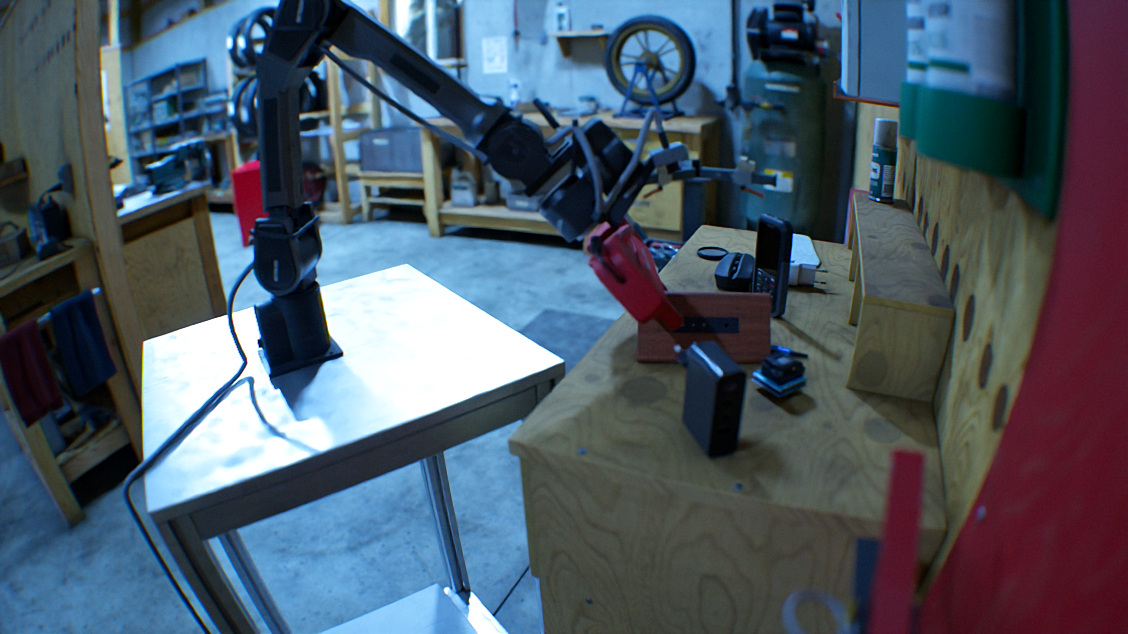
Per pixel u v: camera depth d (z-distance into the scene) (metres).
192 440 0.512
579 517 0.541
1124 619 0.100
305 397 0.597
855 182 2.923
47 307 1.352
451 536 1.197
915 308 0.528
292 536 1.576
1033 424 0.242
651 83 3.687
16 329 1.172
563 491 0.536
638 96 3.528
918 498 0.263
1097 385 0.173
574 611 0.608
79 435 1.583
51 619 1.026
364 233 4.537
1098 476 0.155
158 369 0.647
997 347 0.361
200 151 2.267
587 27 3.849
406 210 5.150
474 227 4.538
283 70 0.525
